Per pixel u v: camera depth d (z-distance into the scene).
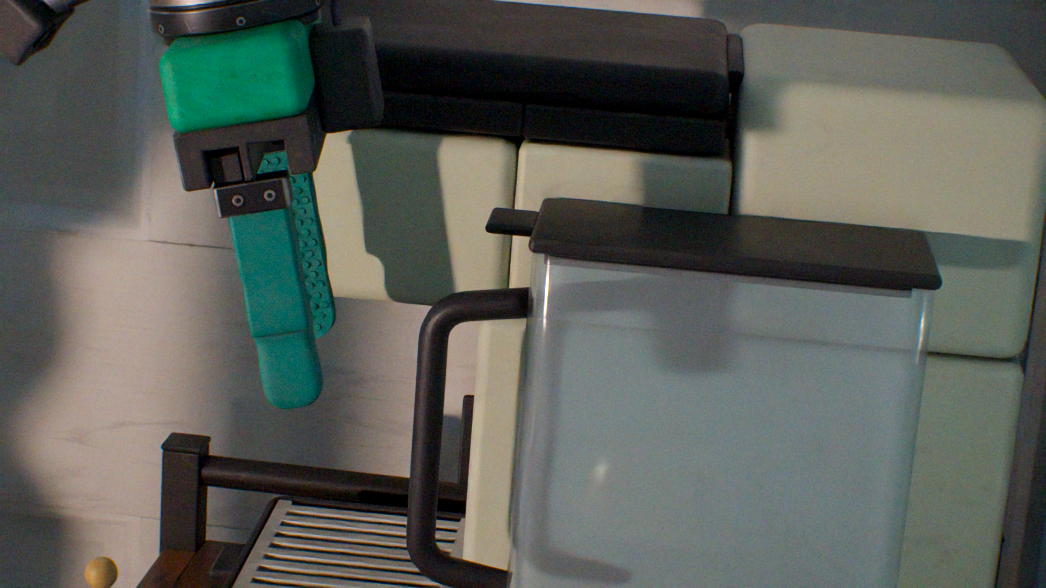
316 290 0.874
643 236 0.846
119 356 1.324
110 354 1.325
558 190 0.899
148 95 1.283
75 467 1.346
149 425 1.333
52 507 1.356
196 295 1.309
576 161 0.895
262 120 0.764
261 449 1.328
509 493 0.935
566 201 0.893
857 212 0.891
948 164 0.883
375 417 1.314
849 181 0.888
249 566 1.010
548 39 0.935
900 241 0.869
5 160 1.311
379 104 0.804
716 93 0.886
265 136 0.763
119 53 1.290
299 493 1.140
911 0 1.215
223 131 0.762
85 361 1.328
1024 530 1.211
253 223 0.776
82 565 1.372
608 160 0.894
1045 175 0.883
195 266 1.304
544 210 0.875
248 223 0.776
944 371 0.905
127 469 1.342
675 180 0.894
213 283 1.305
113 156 1.306
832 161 0.886
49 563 1.373
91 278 1.314
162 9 0.789
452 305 0.872
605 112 0.892
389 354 1.303
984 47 1.005
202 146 0.764
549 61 0.891
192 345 1.317
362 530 1.065
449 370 1.301
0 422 1.345
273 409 1.321
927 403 0.909
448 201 0.904
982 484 0.916
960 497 0.918
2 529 1.377
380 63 0.894
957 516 0.920
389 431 1.316
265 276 0.781
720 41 0.970
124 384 1.328
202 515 1.157
